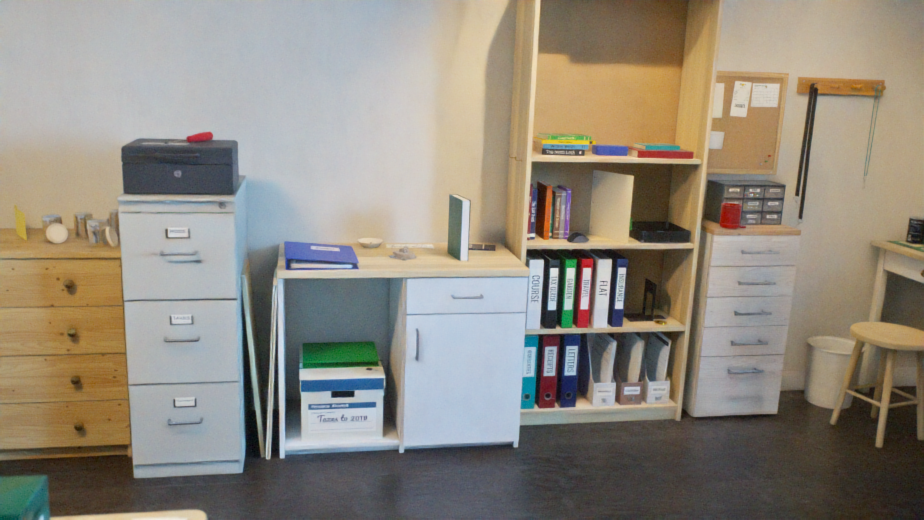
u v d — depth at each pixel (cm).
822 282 400.5
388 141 349.1
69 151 328.4
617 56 355.2
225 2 325.6
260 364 339.4
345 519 280.1
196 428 300.1
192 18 324.9
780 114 374.9
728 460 333.0
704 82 341.6
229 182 287.3
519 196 341.4
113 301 301.6
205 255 286.4
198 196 284.4
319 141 344.2
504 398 329.7
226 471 307.5
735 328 364.0
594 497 300.4
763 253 353.0
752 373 370.7
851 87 377.3
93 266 297.6
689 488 309.4
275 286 313.2
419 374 321.2
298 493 295.8
